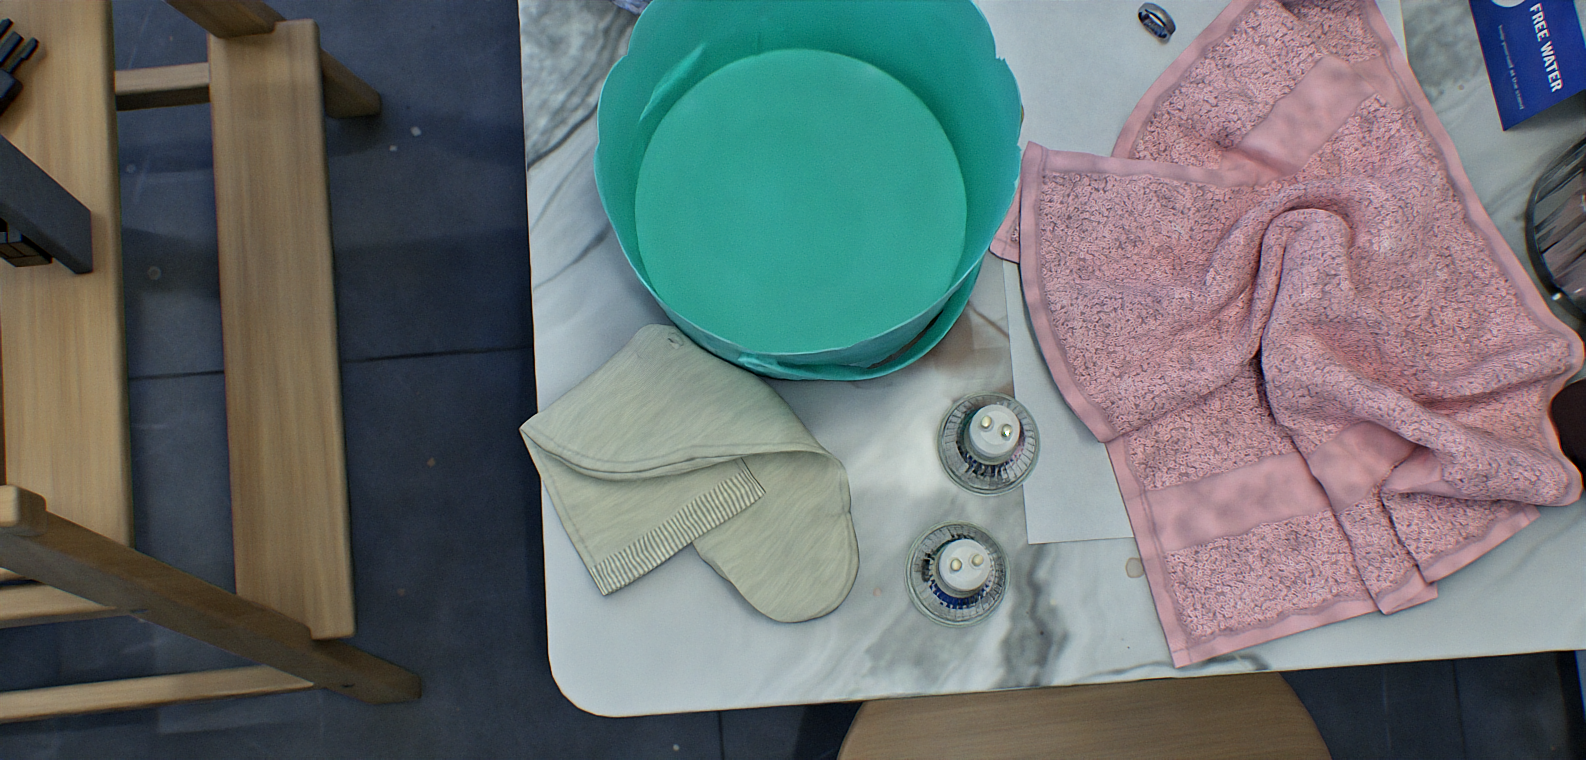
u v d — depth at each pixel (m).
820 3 1.008
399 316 1.787
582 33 1.059
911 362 0.990
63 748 1.717
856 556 0.996
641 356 0.999
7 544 1.057
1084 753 1.274
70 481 1.233
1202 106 1.030
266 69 1.543
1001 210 0.935
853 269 1.032
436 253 1.798
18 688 1.726
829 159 1.043
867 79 1.053
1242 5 1.037
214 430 1.768
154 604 1.239
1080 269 1.024
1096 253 1.025
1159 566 1.005
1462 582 1.008
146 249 1.797
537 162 1.046
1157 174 1.019
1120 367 1.012
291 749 1.718
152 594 1.211
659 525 1.006
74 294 1.254
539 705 1.725
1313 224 0.987
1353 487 0.996
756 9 1.008
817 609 0.993
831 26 1.028
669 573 1.007
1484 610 1.006
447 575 1.745
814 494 0.997
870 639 1.002
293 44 1.547
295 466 1.487
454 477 1.761
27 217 1.143
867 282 1.031
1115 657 1.001
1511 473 0.973
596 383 1.005
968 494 1.015
